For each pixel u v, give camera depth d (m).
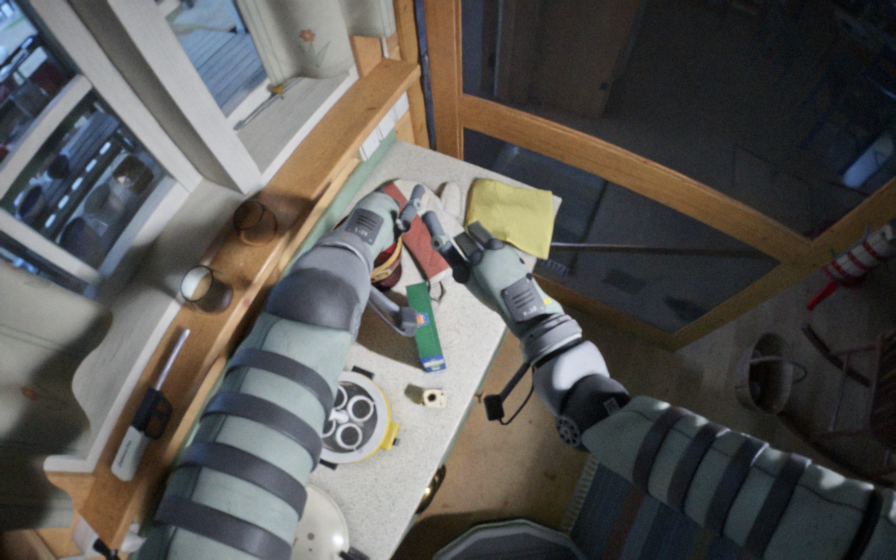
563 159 0.960
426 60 0.860
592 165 0.929
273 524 0.173
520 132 0.948
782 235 0.778
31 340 0.284
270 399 0.214
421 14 2.640
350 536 0.625
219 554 0.144
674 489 0.250
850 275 1.427
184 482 0.168
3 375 0.253
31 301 0.266
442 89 0.932
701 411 1.500
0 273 0.228
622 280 1.328
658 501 1.362
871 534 0.137
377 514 0.642
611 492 1.391
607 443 0.310
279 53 0.482
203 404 0.674
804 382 1.510
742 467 0.219
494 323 0.780
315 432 0.228
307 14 0.421
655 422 0.286
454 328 0.778
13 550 0.276
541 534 1.131
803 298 1.680
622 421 0.307
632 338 1.644
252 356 0.234
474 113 0.961
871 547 0.129
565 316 0.388
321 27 0.443
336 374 0.275
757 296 1.005
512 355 1.635
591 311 1.627
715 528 0.221
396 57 0.827
